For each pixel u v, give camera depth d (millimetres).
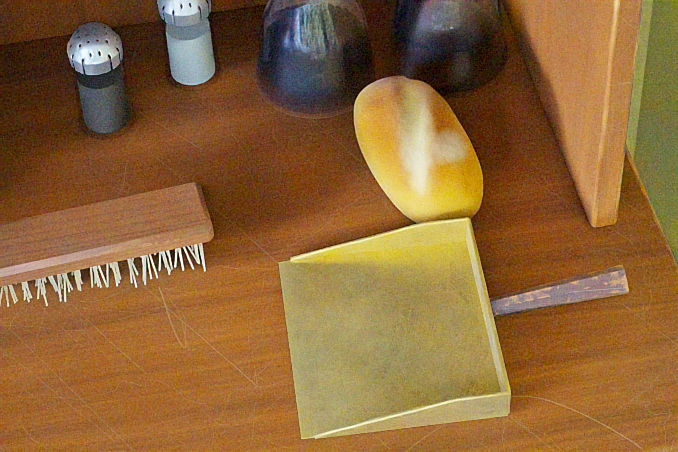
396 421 1022
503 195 1154
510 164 1173
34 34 1271
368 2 1292
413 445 1020
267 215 1149
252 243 1132
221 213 1151
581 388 1044
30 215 1156
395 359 1060
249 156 1187
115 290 1109
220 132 1203
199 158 1187
